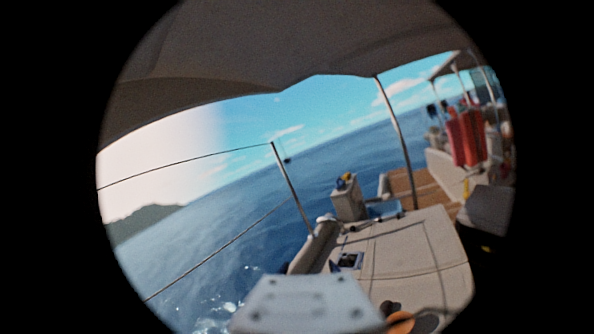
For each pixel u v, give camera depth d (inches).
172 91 14.98
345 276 4.51
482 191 21.80
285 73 32.70
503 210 11.83
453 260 12.78
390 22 19.05
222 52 16.89
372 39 26.04
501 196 14.62
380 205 64.07
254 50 20.14
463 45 23.73
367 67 43.63
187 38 10.30
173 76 14.87
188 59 13.94
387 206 62.48
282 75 33.13
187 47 11.74
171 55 10.97
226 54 17.82
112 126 6.73
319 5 13.70
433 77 77.68
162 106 13.61
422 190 141.44
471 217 19.20
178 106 15.89
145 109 11.25
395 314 9.16
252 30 15.27
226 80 24.65
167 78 14.04
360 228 35.16
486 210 16.67
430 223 23.39
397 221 30.33
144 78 10.37
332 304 2.90
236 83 26.83
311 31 19.96
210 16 9.18
